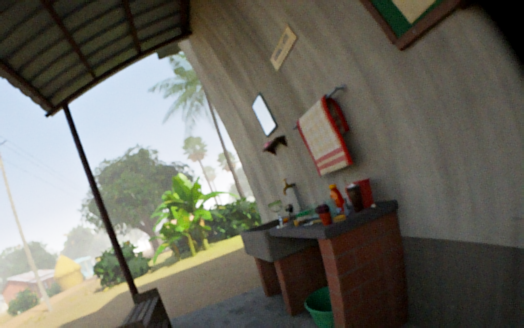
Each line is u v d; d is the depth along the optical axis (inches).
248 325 65.95
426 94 12.64
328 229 30.19
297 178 60.99
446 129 12.33
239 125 84.34
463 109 8.37
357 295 31.80
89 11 47.19
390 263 29.99
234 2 36.92
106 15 51.69
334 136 33.66
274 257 56.28
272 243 55.78
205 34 63.32
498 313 9.92
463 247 15.57
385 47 14.08
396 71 15.09
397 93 17.26
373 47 15.96
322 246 34.10
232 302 89.72
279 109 52.01
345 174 39.30
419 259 25.58
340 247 31.05
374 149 27.96
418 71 11.71
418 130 17.08
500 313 9.56
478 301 13.67
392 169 25.76
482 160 8.71
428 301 24.77
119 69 79.54
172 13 61.41
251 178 99.73
